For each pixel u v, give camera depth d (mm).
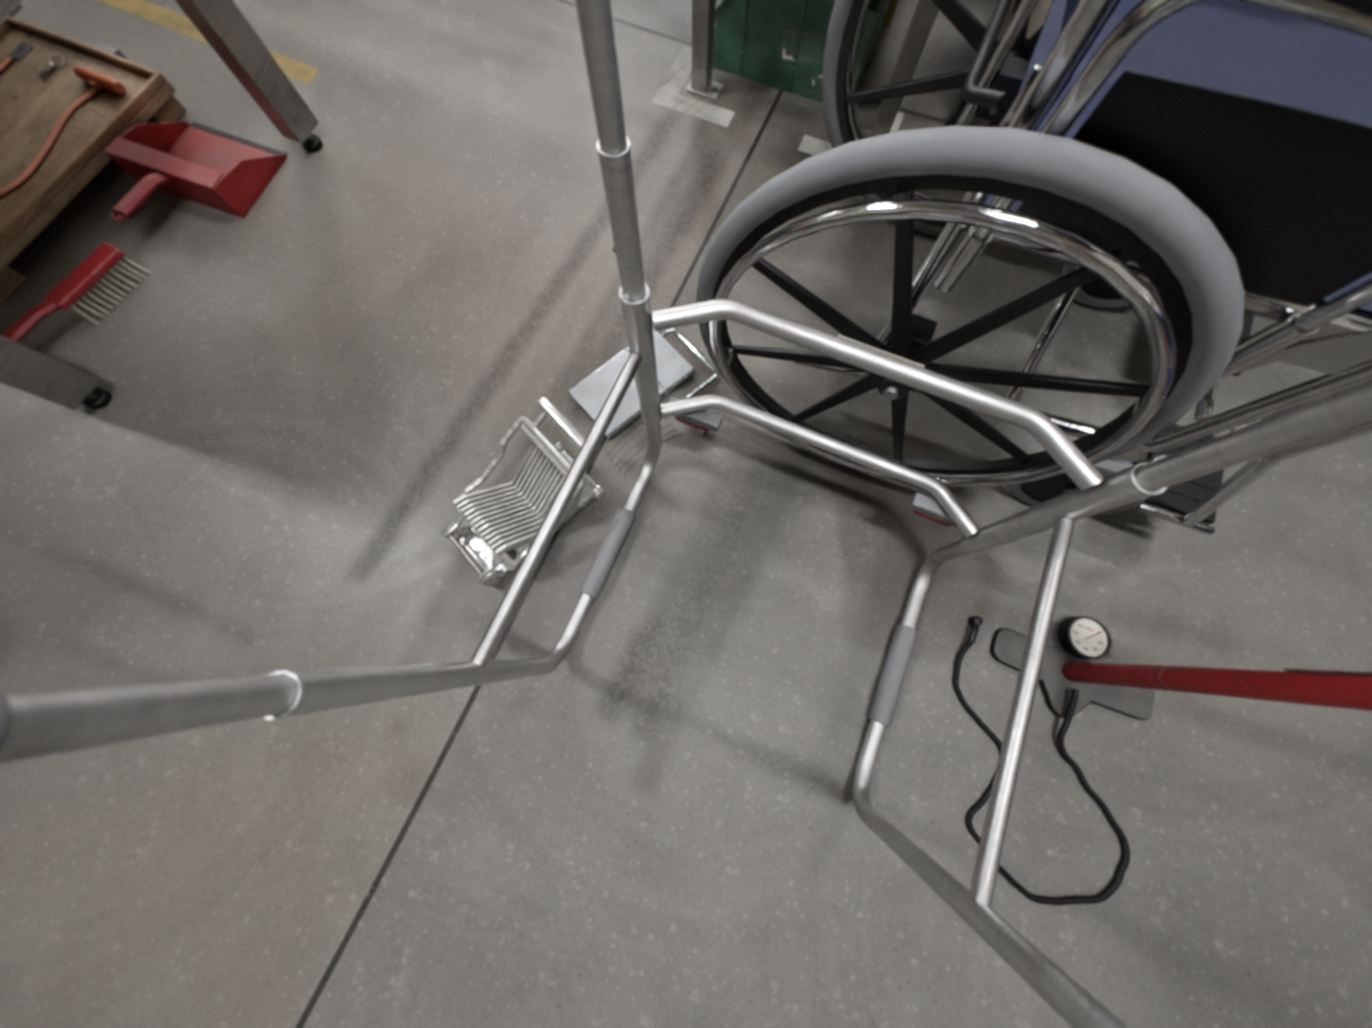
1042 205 425
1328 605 897
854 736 839
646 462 931
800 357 743
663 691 858
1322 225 403
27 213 1040
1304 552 922
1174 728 843
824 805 811
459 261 1097
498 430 989
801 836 799
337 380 1019
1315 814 812
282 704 266
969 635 867
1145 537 929
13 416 995
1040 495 900
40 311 984
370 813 809
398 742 837
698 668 869
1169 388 508
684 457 973
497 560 860
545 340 1044
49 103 1131
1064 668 849
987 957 758
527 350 1037
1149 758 831
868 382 731
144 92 1125
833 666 869
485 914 772
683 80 1238
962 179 430
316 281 1082
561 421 771
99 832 807
